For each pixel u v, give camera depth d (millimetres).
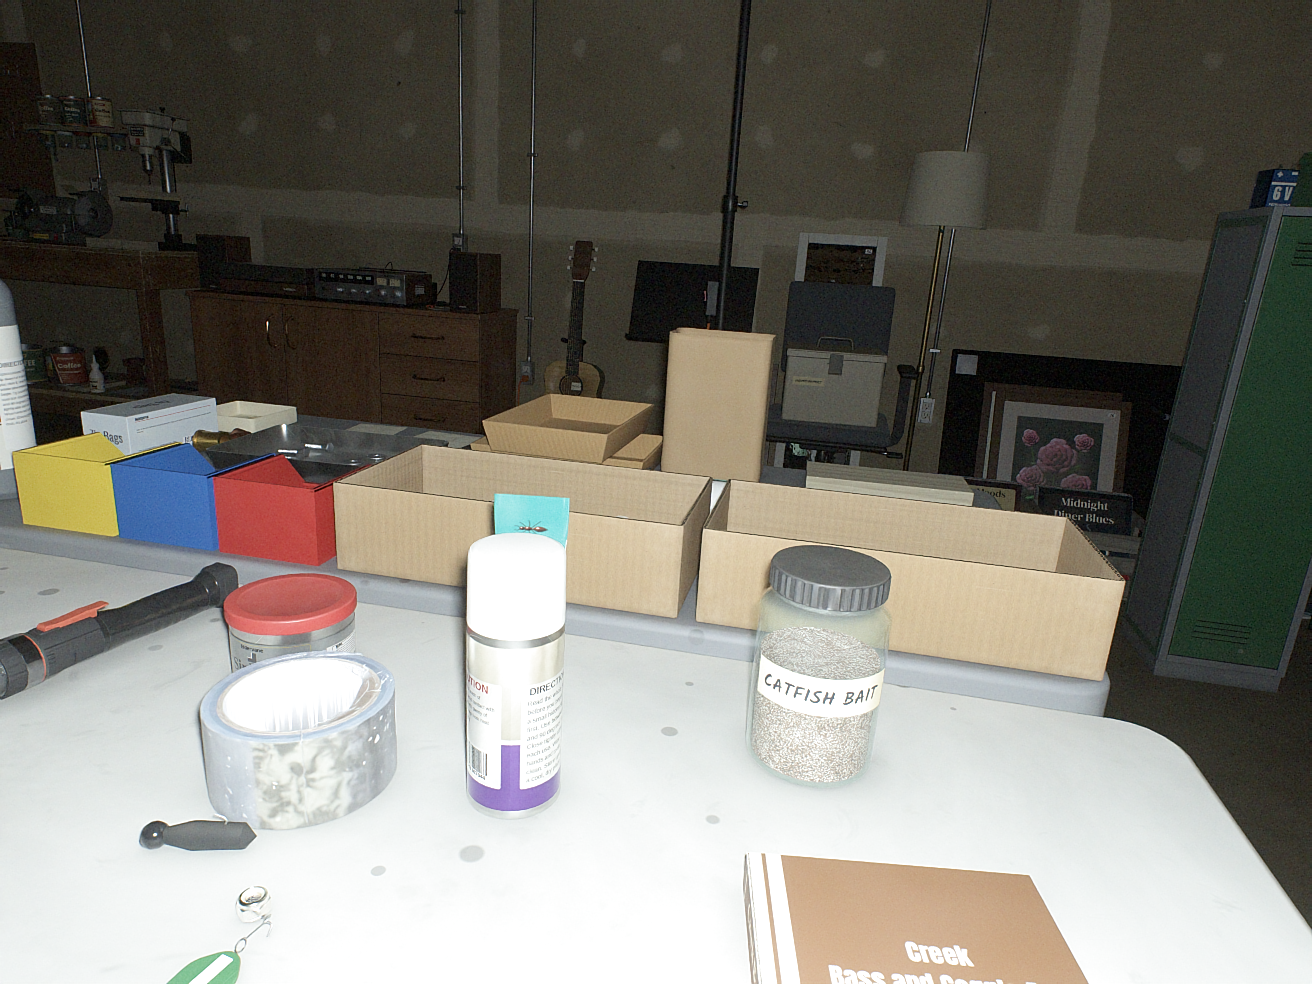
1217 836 486
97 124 3957
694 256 3650
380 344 3574
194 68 3910
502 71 3618
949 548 823
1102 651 653
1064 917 418
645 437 1245
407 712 559
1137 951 400
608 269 3745
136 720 533
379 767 472
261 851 428
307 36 3758
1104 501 3013
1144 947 403
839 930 374
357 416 3689
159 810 454
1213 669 2278
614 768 513
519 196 3744
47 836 431
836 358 3025
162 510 812
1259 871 460
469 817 462
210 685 578
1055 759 552
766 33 3361
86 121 4037
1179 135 3157
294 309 3617
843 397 3073
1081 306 3379
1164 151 3180
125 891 398
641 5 3432
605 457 1073
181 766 491
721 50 3412
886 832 471
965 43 3225
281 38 3785
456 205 3816
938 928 379
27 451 843
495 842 444
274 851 429
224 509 797
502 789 457
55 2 3970
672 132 3535
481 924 391
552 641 445
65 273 3642
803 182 3477
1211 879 451
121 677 581
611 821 466
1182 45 3083
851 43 3307
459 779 494
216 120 3954
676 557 708
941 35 3235
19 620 653
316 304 3575
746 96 3438
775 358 3691
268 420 1290
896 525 828
